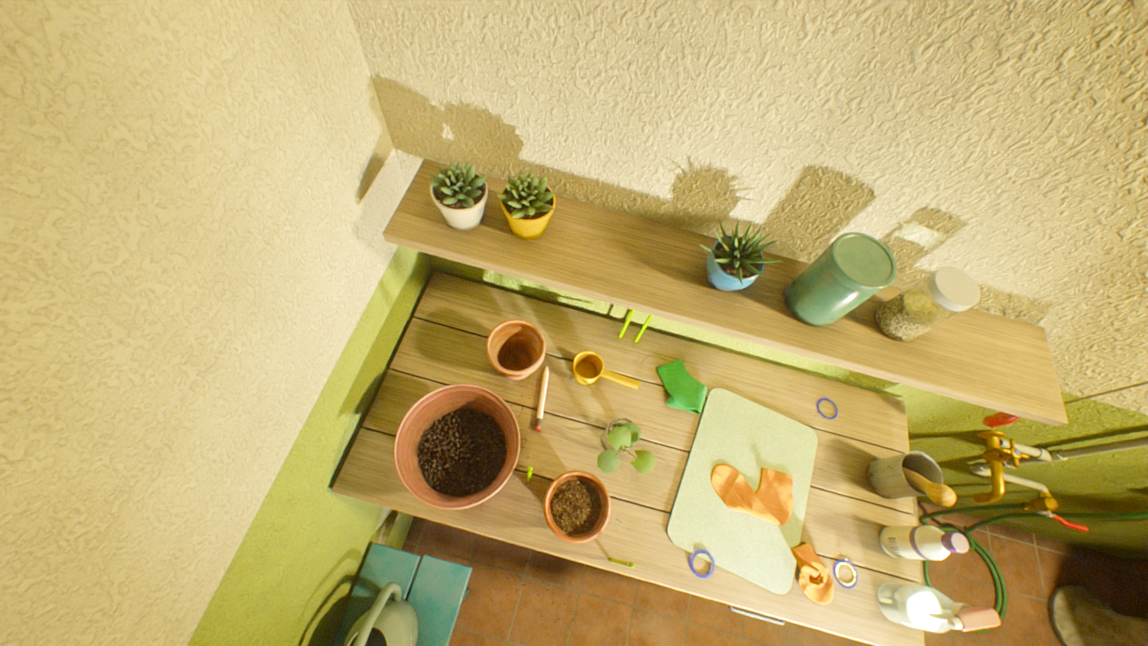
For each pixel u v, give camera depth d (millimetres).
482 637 1522
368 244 799
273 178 538
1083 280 676
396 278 952
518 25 550
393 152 798
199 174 442
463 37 581
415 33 593
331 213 669
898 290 766
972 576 1779
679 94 576
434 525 1651
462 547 1630
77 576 431
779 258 768
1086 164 528
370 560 1208
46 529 391
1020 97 484
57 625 425
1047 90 472
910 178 599
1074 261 650
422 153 788
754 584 902
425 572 1209
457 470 900
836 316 681
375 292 875
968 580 1771
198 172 440
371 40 618
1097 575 1833
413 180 755
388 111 723
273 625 836
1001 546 1841
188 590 587
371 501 891
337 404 847
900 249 711
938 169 579
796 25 477
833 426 1065
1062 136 508
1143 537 1595
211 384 530
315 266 665
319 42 551
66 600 427
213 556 617
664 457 991
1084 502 1444
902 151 569
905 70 489
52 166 327
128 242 393
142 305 421
